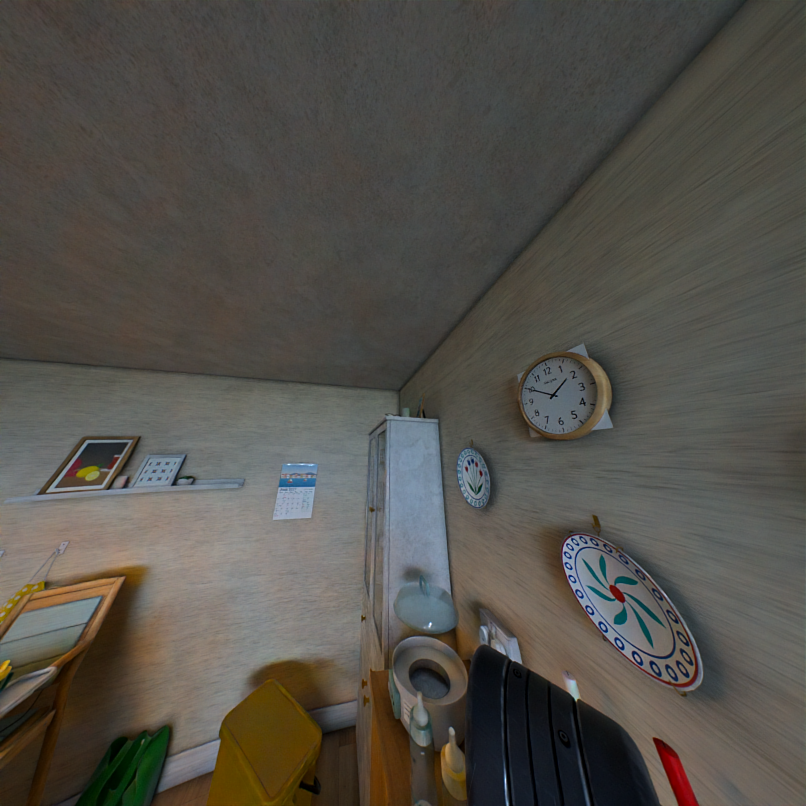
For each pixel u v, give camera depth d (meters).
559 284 0.712
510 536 0.818
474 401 1.079
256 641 1.663
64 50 0.547
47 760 1.282
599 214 0.635
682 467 0.456
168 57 0.528
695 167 0.495
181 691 1.554
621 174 0.606
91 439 1.821
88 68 0.559
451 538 1.195
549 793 0.161
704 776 0.460
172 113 0.593
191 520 1.784
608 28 0.494
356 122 0.576
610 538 0.549
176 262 0.971
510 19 0.476
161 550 1.709
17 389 1.867
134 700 1.521
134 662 1.556
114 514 1.727
